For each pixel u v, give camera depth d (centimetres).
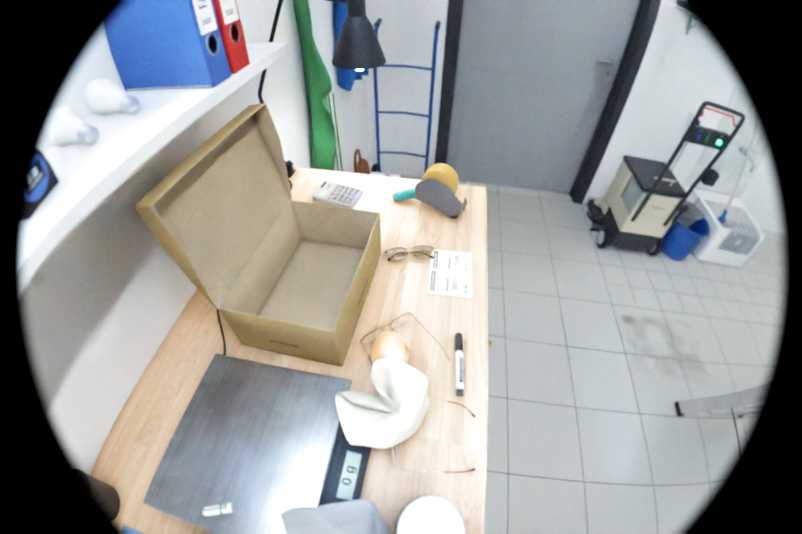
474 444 61.0
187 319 78.0
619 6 168.4
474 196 112.8
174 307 77.5
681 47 166.4
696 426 142.3
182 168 51.8
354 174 120.6
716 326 181.0
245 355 72.3
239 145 67.4
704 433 139.5
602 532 116.1
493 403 153.3
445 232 100.4
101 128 43.5
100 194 34.5
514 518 121.6
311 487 51.8
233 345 73.8
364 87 215.3
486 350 74.2
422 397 60.7
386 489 55.7
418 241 97.5
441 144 242.2
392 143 249.3
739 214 219.0
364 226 88.0
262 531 47.0
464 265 90.8
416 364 71.8
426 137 241.5
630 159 204.3
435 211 107.0
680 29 159.2
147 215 46.5
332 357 68.5
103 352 58.1
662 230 199.3
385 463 58.6
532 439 142.2
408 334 76.7
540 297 195.3
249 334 68.9
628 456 135.6
